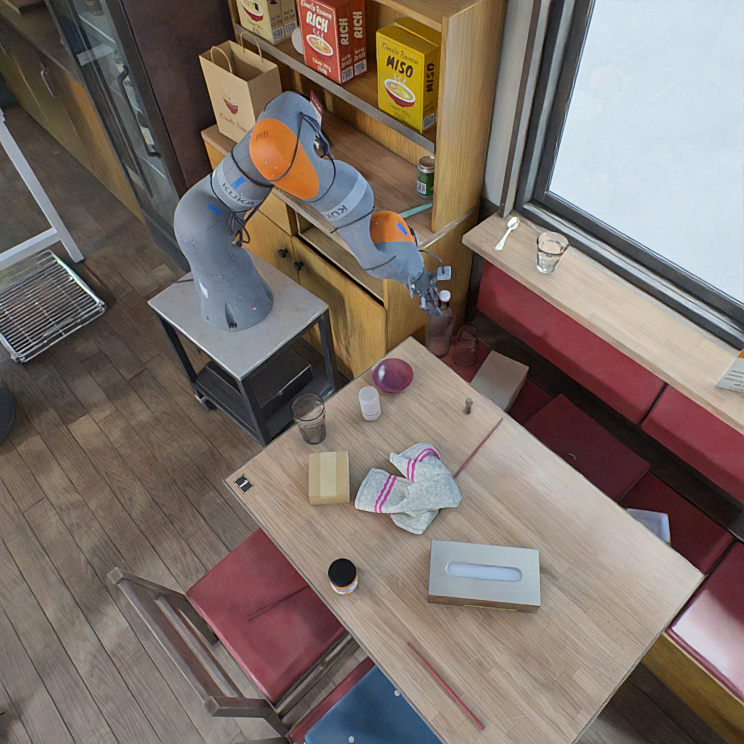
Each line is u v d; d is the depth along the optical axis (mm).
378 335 2039
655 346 1549
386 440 1669
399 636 1384
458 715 1292
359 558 1487
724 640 1607
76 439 2506
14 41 2905
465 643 1371
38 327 2816
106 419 2556
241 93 1901
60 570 2201
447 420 1698
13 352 2658
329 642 1622
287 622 1651
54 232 2890
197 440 2486
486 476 1599
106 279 3015
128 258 3093
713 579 1696
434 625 1395
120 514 2315
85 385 2657
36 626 2094
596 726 1876
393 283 1842
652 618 1389
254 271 1887
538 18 1357
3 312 2912
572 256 1736
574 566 1461
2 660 2035
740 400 1452
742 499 1725
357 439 1673
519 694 1311
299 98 1380
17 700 1966
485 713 1292
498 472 1605
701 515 1800
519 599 1356
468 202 1857
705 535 1766
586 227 1742
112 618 2101
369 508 1529
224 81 1927
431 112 1608
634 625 1382
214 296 1857
